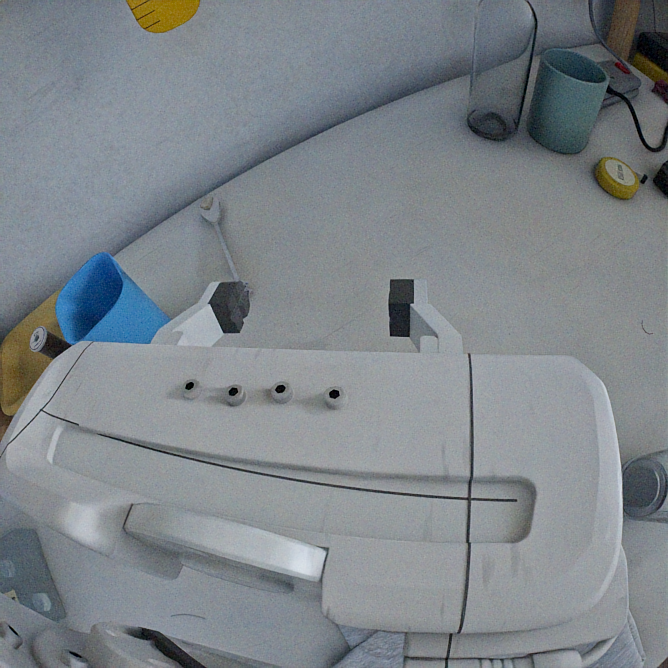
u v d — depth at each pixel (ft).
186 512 0.220
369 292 1.005
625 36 1.233
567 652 0.175
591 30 1.364
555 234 0.976
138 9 0.573
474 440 0.275
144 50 0.787
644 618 0.526
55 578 0.817
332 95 1.245
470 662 0.192
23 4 0.439
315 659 0.668
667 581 0.548
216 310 0.502
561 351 0.849
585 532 0.203
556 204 1.015
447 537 0.234
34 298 1.227
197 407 0.336
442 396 0.307
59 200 1.004
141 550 0.296
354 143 1.247
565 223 0.984
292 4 0.873
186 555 0.251
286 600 0.738
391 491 0.265
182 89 0.957
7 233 0.954
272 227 1.153
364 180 1.166
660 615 0.510
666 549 0.588
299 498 0.272
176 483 0.291
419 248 1.032
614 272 0.897
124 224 1.243
